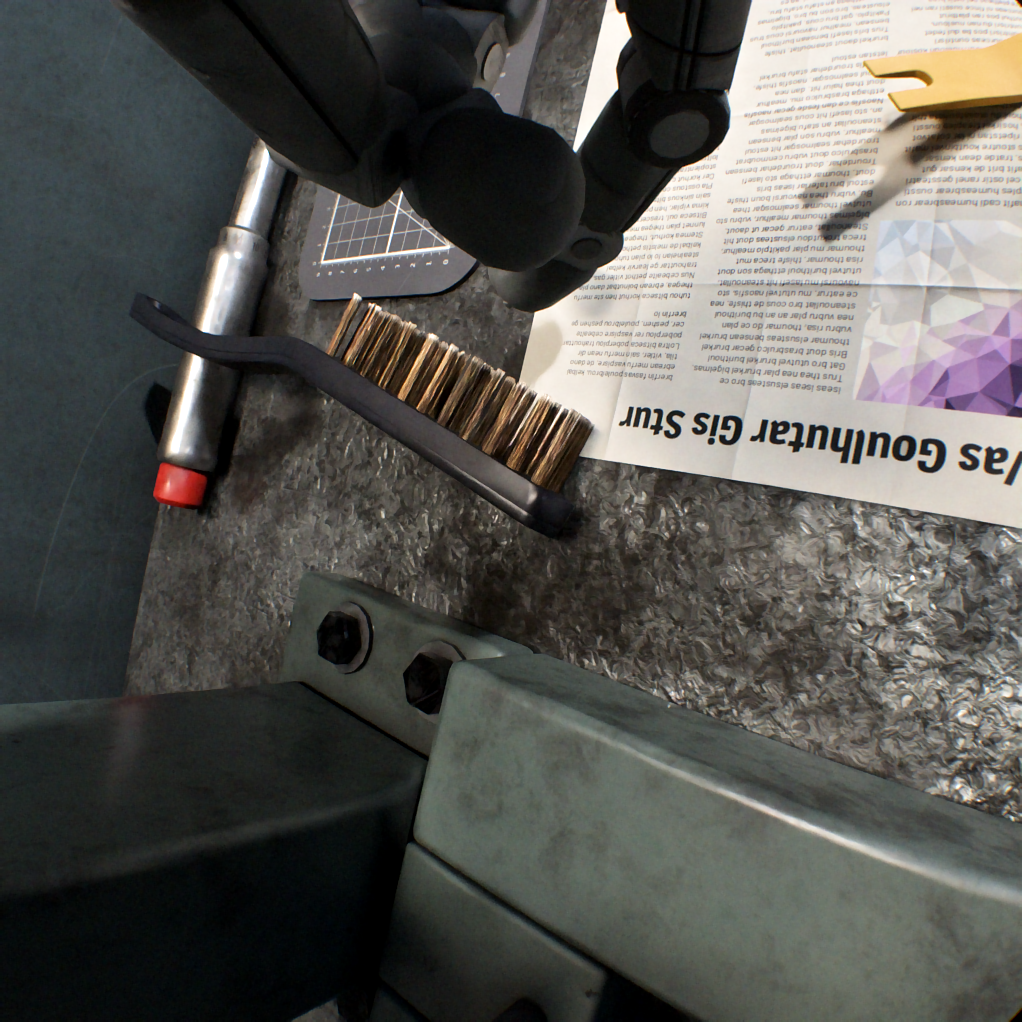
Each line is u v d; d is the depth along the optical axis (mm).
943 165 153
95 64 318
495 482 198
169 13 50
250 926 139
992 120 146
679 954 122
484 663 172
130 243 358
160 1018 122
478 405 208
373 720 221
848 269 167
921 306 154
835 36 175
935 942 95
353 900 166
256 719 197
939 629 143
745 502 176
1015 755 129
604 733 140
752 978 112
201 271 396
